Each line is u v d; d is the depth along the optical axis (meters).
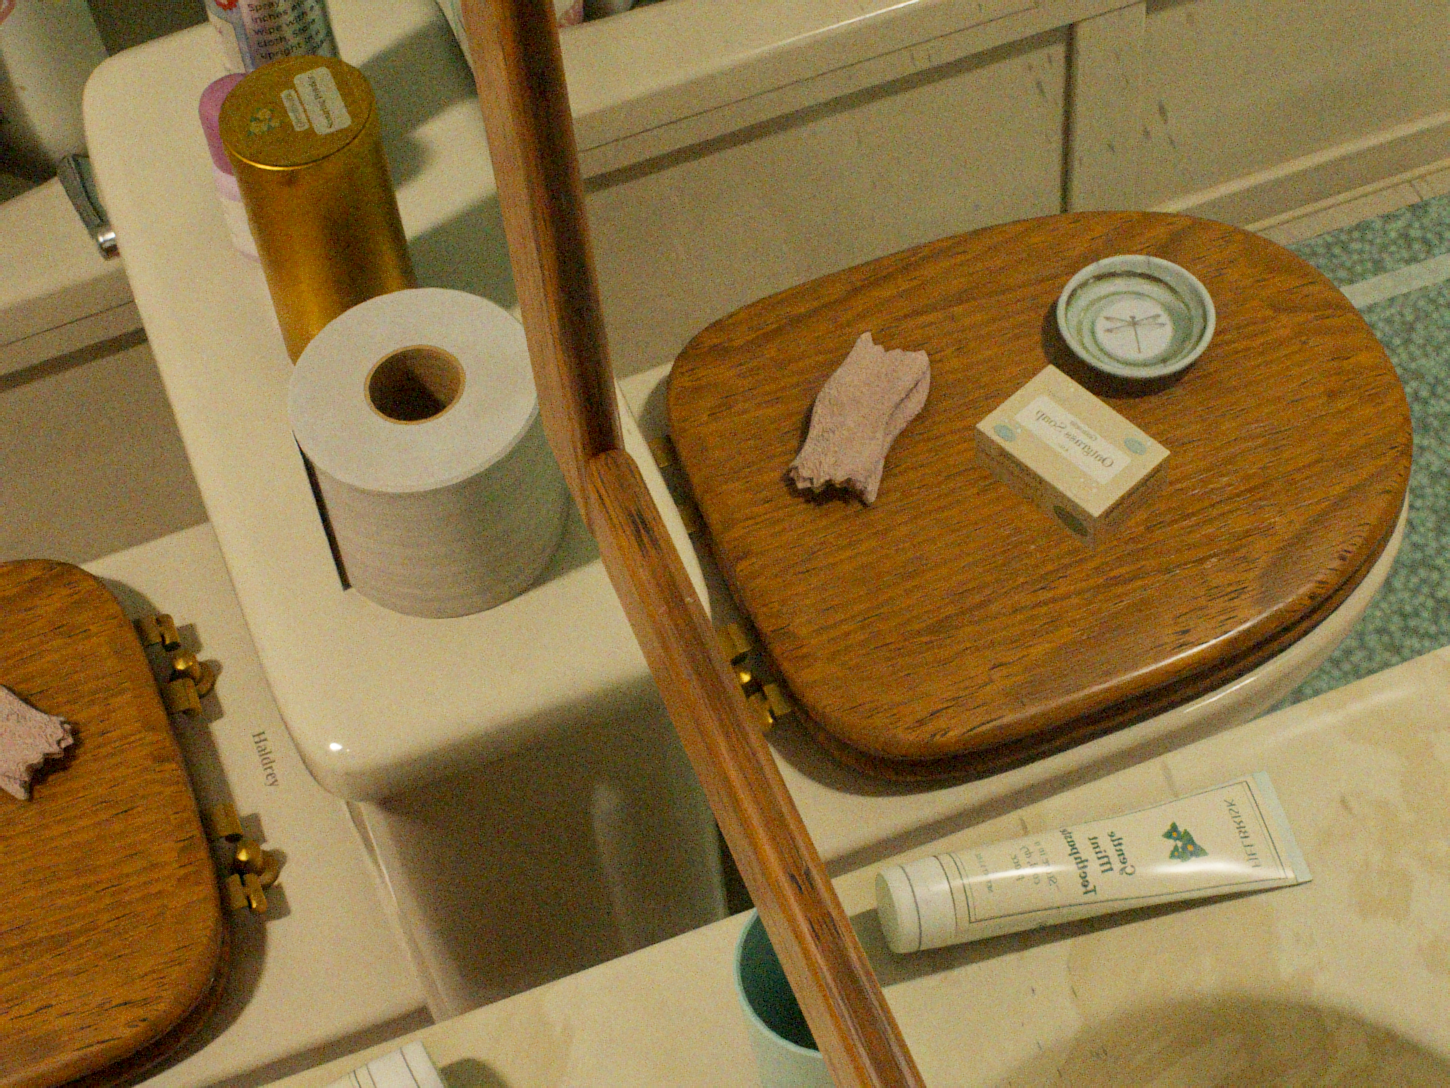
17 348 1.973
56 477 2.108
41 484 2.107
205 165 1.490
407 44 1.530
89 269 1.945
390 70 1.520
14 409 2.035
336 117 1.280
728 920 1.117
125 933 1.577
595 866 1.450
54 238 1.962
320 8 1.393
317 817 1.667
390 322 1.286
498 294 1.425
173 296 1.440
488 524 1.268
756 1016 0.982
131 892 1.591
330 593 1.329
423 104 1.504
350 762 1.284
